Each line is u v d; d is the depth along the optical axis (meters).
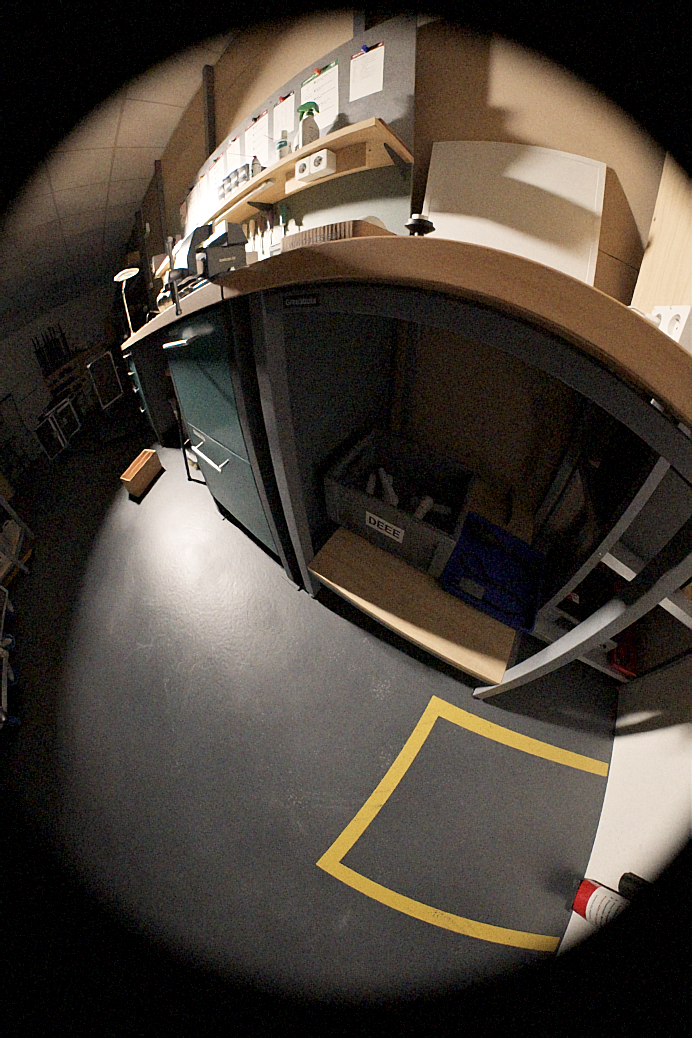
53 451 1.564
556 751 0.418
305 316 0.471
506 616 0.604
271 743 0.538
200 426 0.682
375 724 0.605
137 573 0.867
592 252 0.237
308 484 0.773
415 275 0.145
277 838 0.315
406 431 1.041
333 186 0.489
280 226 0.701
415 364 0.848
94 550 0.902
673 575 0.106
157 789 0.311
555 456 0.776
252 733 0.550
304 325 0.484
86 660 0.507
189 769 0.405
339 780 0.476
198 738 0.491
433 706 0.633
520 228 0.333
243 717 0.581
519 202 0.283
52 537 0.896
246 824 0.328
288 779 0.463
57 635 0.503
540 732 0.489
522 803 0.332
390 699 0.660
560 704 0.534
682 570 0.095
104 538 0.971
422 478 0.883
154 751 0.401
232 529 1.079
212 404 0.542
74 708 0.344
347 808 0.410
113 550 0.927
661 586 0.122
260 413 0.496
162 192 0.697
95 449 1.768
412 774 0.484
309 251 0.169
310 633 0.805
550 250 0.318
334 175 0.361
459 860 0.249
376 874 0.248
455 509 0.853
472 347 0.773
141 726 0.442
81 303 1.905
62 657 0.451
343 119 0.251
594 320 0.080
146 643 0.666
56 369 1.986
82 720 0.334
